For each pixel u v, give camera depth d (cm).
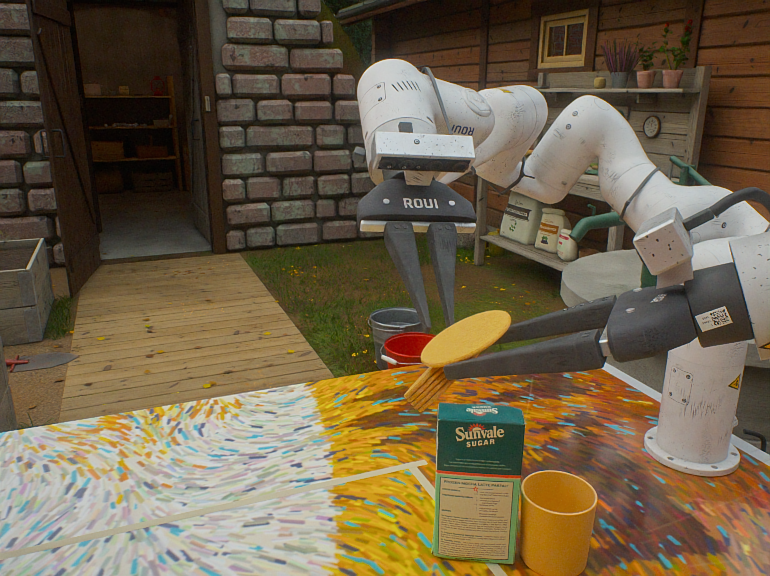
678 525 76.4
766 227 86.7
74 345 342.3
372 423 99.6
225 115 507.7
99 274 474.1
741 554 71.6
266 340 350.4
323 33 519.2
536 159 99.2
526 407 104.8
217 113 507.8
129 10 821.5
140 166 877.4
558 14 487.4
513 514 67.9
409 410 103.6
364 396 108.3
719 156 369.8
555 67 497.5
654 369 209.8
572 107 95.4
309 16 518.7
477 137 69.0
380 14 723.3
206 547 72.4
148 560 70.4
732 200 39.3
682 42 348.3
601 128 93.8
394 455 90.8
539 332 49.1
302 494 82.0
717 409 84.7
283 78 518.3
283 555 71.2
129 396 285.7
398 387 111.7
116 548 72.2
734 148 360.2
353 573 68.6
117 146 826.6
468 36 612.3
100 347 339.9
